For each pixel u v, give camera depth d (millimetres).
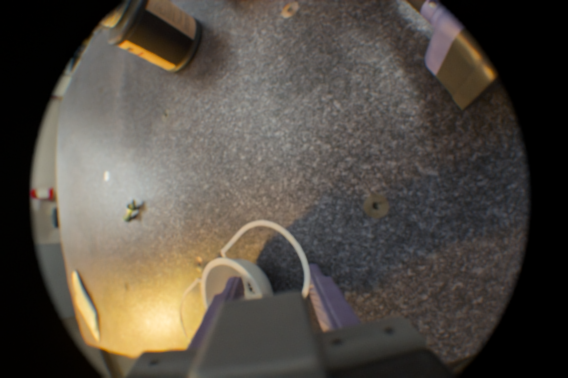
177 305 309
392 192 176
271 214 231
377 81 180
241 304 73
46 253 2050
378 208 182
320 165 205
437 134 159
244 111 249
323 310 119
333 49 199
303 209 214
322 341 78
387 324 81
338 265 197
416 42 164
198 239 285
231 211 258
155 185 334
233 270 237
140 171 357
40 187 2479
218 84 270
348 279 192
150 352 81
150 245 341
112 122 420
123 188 387
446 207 156
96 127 466
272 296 76
